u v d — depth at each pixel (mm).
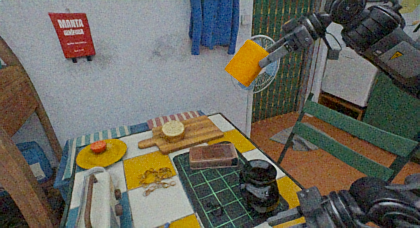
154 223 552
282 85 2339
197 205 596
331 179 1609
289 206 587
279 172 705
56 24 1141
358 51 506
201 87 1717
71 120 1405
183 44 1517
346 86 2025
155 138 869
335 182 1580
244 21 1602
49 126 1309
